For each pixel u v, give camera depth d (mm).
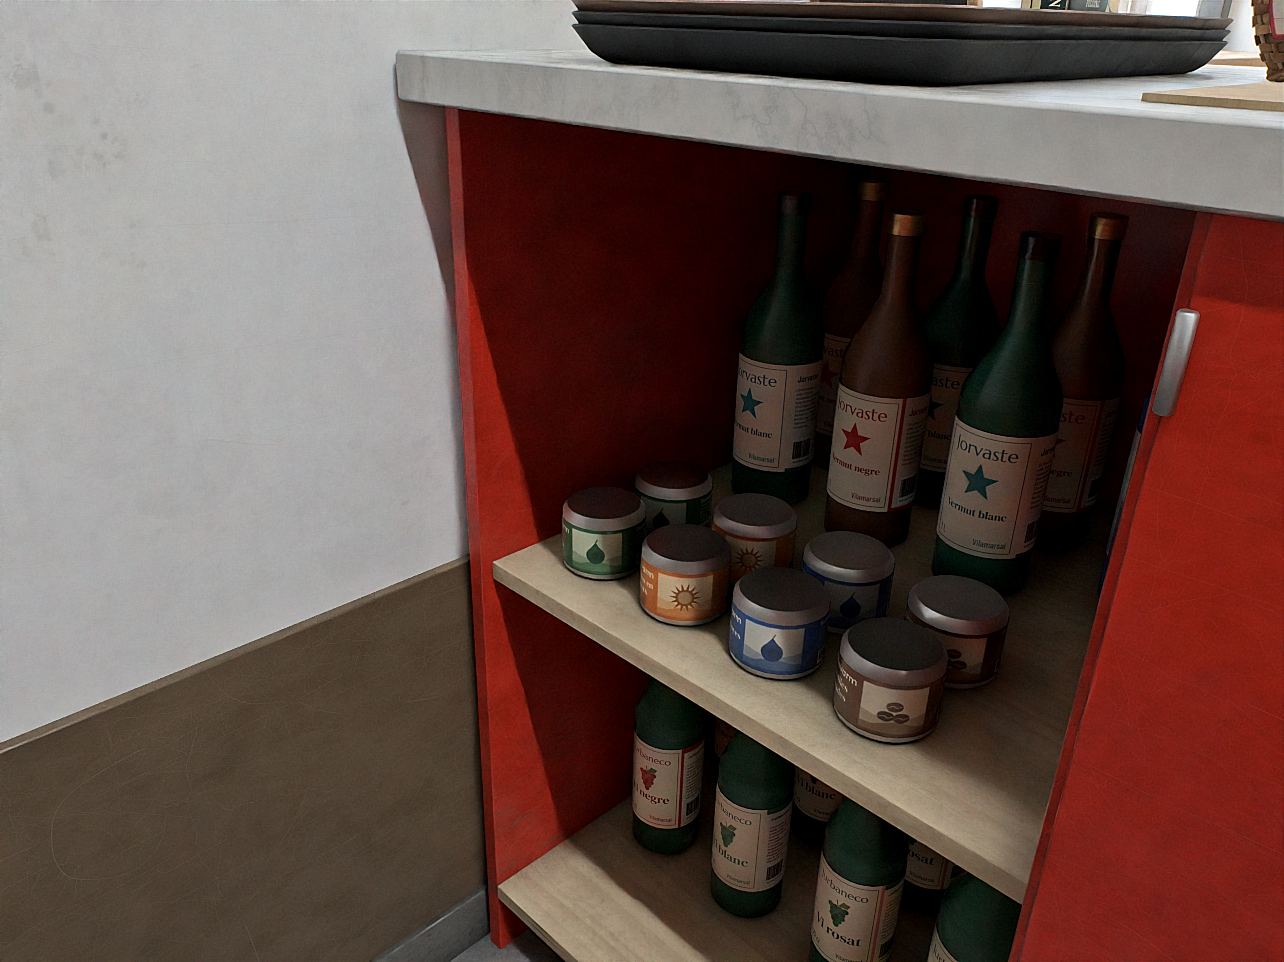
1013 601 876
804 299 956
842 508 947
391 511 872
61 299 635
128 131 632
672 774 1066
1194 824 472
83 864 756
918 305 1151
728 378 1081
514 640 971
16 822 709
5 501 649
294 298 746
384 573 888
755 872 1011
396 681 922
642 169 895
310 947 951
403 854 1002
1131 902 508
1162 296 962
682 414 1045
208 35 647
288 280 738
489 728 986
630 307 940
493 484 887
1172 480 434
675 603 814
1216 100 419
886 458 909
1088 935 532
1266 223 382
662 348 990
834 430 940
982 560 860
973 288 960
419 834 1009
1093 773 502
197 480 737
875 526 939
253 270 717
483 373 840
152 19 622
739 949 1008
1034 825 632
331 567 846
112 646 731
